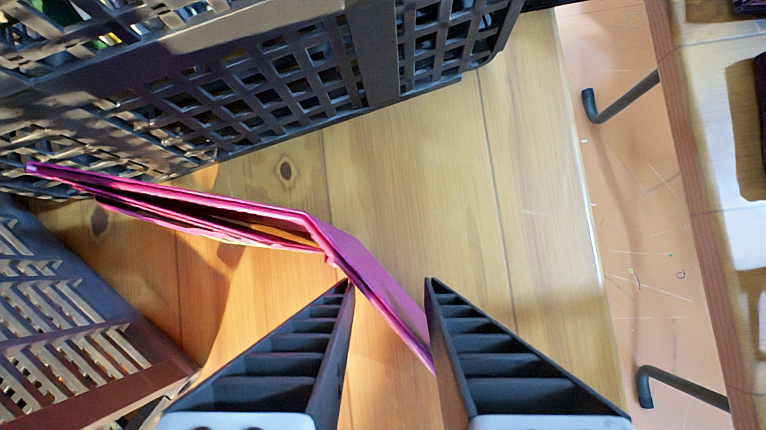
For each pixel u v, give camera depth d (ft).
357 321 0.846
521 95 0.867
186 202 0.588
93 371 0.649
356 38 0.606
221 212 0.693
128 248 0.909
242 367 0.297
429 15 0.886
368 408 0.825
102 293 0.839
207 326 0.874
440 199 0.858
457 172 0.861
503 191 0.848
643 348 3.092
